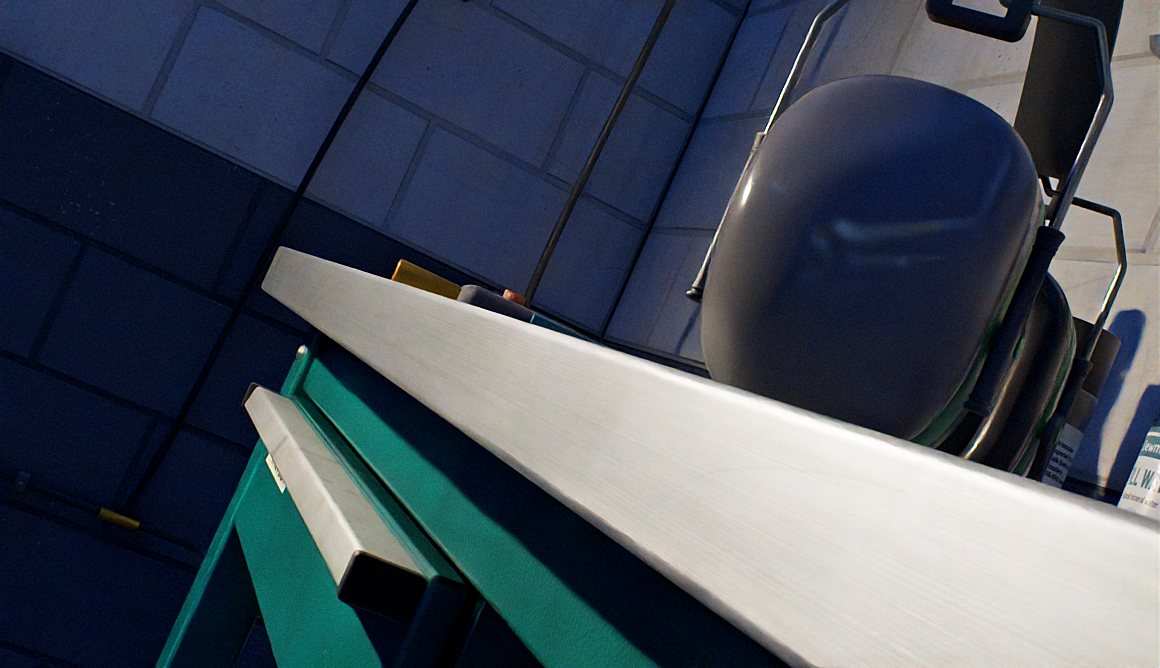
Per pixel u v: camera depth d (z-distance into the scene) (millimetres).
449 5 2164
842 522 188
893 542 175
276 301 2119
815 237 363
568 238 2262
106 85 2013
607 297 2293
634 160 2286
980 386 371
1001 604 153
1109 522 143
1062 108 539
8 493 2020
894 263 354
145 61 2027
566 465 291
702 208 2131
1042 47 531
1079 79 529
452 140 2186
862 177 365
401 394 661
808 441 205
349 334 589
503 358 366
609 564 364
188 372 2087
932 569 166
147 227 2049
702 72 2311
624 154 2280
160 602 2104
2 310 1995
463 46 2177
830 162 371
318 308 699
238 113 2076
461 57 2178
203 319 2087
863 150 370
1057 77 534
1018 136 373
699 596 217
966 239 355
